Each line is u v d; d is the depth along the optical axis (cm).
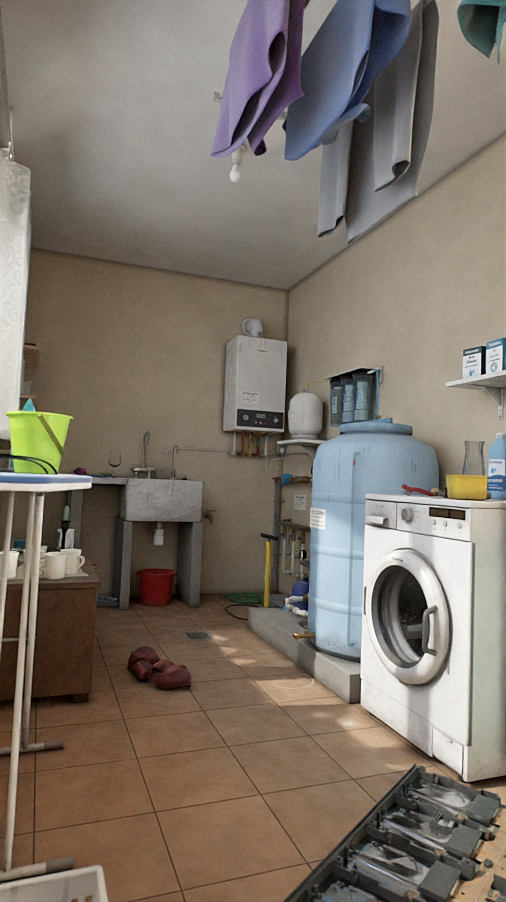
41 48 210.5
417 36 152.6
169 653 285.3
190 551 393.0
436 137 254.7
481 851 118.3
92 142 269.1
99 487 410.3
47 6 191.3
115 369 417.2
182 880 125.5
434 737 181.8
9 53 213.7
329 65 153.9
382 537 214.9
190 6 189.0
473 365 242.8
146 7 190.1
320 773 173.8
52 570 221.4
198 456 436.7
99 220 352.1
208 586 435.8
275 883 125.7
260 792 162.0
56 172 297.5
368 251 353.1
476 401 257.6
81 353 409.3
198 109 241.9
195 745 188.7
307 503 413.4
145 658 254.5
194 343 438.9
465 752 169.0
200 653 287.2
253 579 448.7
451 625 178.2
